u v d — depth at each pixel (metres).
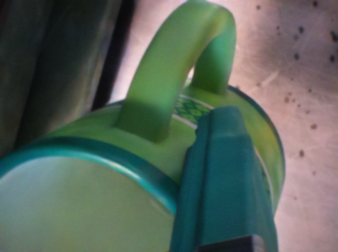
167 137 0.169
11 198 0.192
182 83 0.165
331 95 0.334
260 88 0.342
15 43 0.295
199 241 0.102
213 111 0.156
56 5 0.335
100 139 0.160
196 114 0.197
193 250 0.101
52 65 0.336
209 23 0.172
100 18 0.330
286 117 0.340
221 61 0.212
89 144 0.156
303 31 0.336
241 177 0.119
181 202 0.119
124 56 0.358
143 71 0.163
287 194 0.341
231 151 0.130
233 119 0.150
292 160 0.340
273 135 0.237
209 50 0.209
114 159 0.152
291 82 0.339
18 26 0.292
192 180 0.125
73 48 0.333
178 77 0.162
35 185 0.204
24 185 0.196
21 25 0.295
